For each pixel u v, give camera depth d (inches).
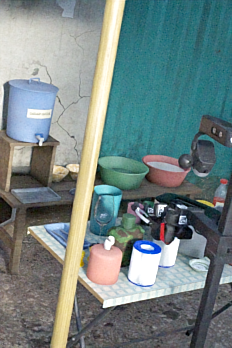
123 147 176.99
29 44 146.86
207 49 182.39
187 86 183.27
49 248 98.25
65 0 147.92
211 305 83.29
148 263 90.32
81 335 100.61
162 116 181.36
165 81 177.94
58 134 160.24
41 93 138.37
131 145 178.94
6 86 147.37
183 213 89.67
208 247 81.36
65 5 148.38
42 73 151.47
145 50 170.35
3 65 145.07
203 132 79.34
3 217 159.64
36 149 153.89
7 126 144.05
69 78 156.20
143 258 90.02
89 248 100.27
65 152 163.43
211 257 80.60
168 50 174.24
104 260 88.49
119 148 176.74
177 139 188.34
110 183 158.85
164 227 90.82
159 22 168.66
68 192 150.60
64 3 148.04
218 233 79.87
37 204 141.38
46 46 149.51
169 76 177.68
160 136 183.36
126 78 169.88
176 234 90.63
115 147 176.39
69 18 150.30
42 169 151.74
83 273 92.07
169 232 90.20
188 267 100.05
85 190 53.56
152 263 90.40
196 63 181.44
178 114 184.61
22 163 157.30
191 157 80.35
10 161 141.80
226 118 196.45
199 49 180.19
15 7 141.71
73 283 56.47
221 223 80.12
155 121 181.03
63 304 57.01
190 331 133.04
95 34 155.90
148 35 169.11
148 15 166.03
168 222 89.89
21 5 142.34
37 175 153.98
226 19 182.18
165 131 184.69
